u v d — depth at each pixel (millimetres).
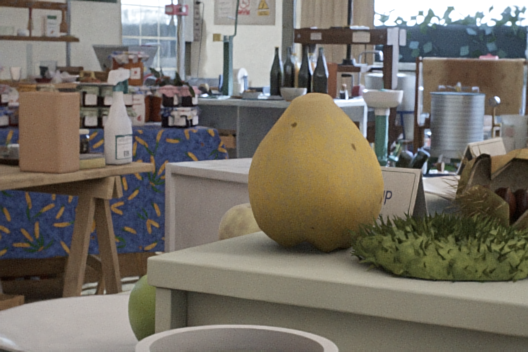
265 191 773
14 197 4845
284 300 716
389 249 722
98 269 5170
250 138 6897
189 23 10655
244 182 3297
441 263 703
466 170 823
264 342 671
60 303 1021
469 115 8401
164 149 5058
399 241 718
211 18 10706
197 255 774
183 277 751
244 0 10495
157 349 644
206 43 10750
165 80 5503
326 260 764
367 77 9340
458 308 661
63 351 930
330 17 10077
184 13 7168
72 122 3250
